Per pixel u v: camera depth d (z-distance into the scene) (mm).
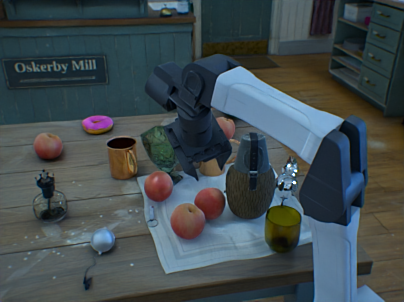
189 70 645
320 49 5401
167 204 1116
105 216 1072
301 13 5159
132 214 1079
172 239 993
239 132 1508
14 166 1293
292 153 3055
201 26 5034
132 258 939
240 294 1013
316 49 5390
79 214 1080
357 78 4146
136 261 930
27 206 1112
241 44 5228
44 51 2694
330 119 577
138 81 2897
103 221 1054
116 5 2656
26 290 862
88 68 2780
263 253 951
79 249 965
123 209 1098
